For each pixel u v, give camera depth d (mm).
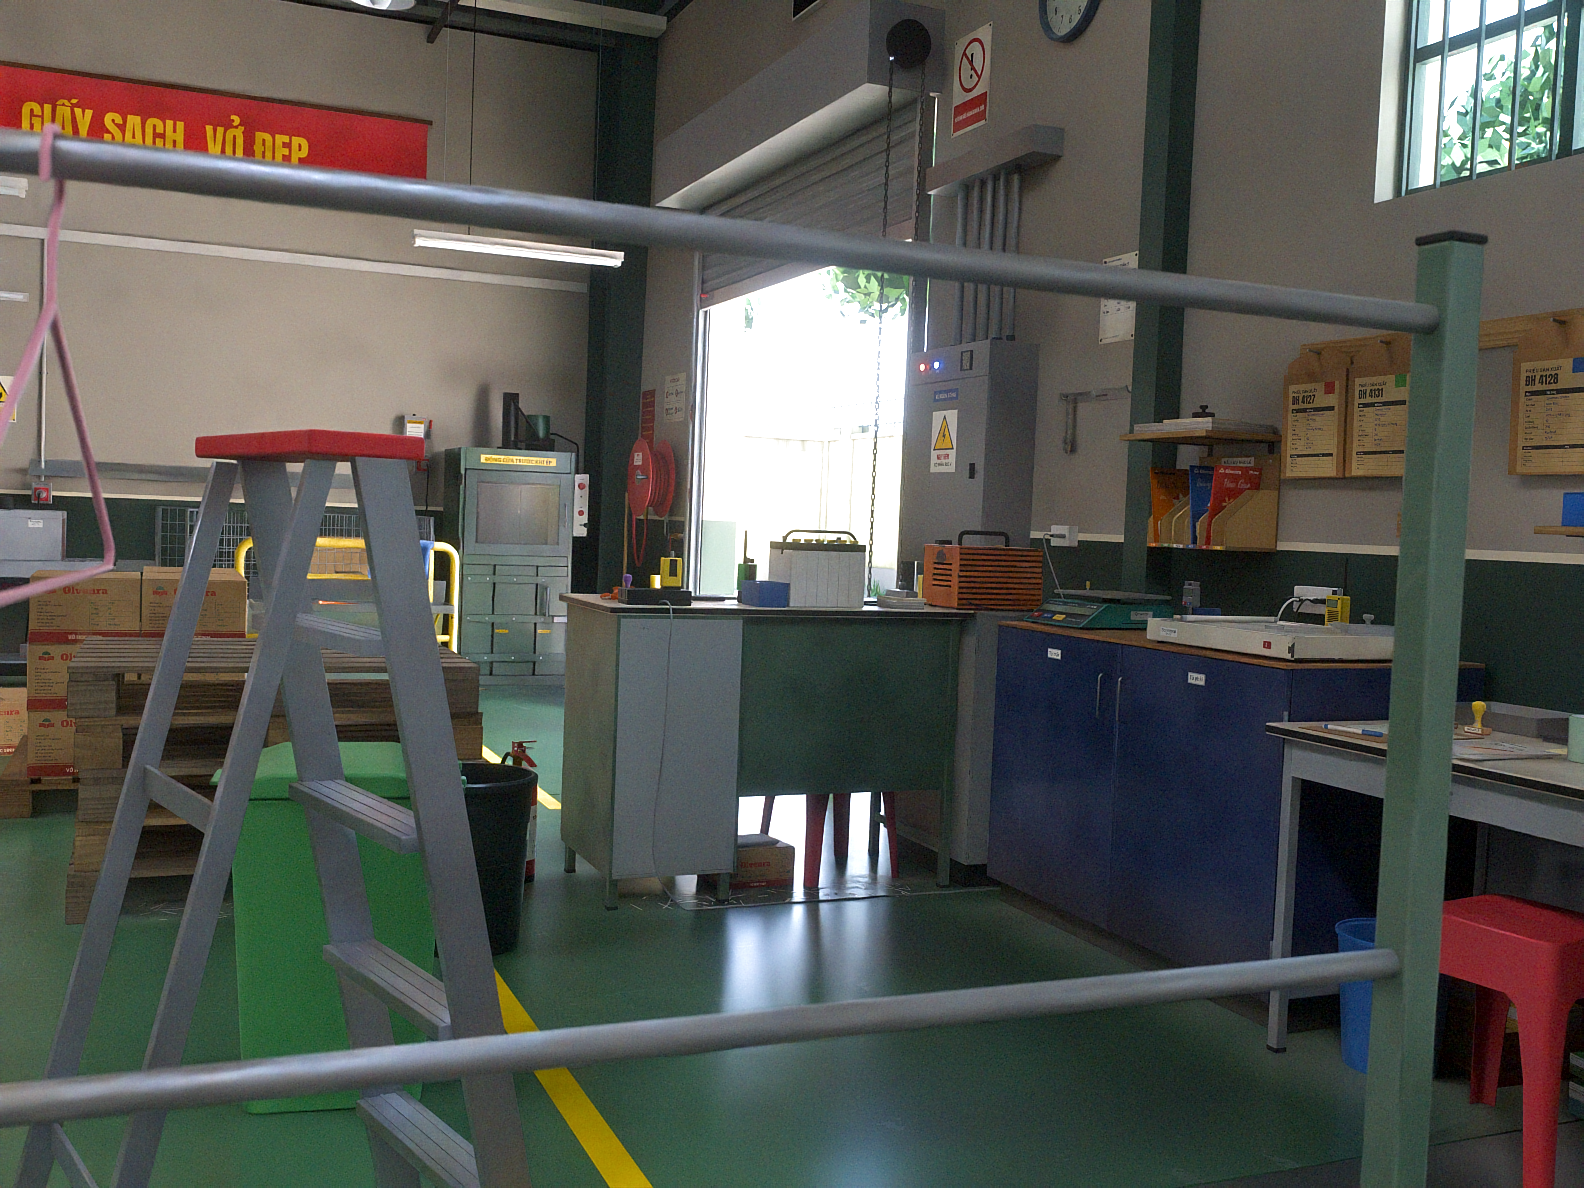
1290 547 4418
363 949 2246
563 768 4881
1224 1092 3174
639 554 10310
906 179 6601
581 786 4675
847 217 7159
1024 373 5672
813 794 4833
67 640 5391
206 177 672
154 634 5507
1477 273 964
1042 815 4429
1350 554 4198
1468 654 3816
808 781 4668
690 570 9096
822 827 4836
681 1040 788
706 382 9117
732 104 7753
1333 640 3560
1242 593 4610
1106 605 4437
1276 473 4468
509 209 726
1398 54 4138
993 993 867
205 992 3551
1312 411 4283
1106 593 4554
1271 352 4508
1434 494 964
